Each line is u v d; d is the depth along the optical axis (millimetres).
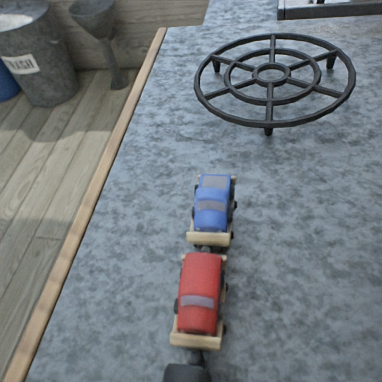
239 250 280
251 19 756
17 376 243
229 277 267
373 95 372
